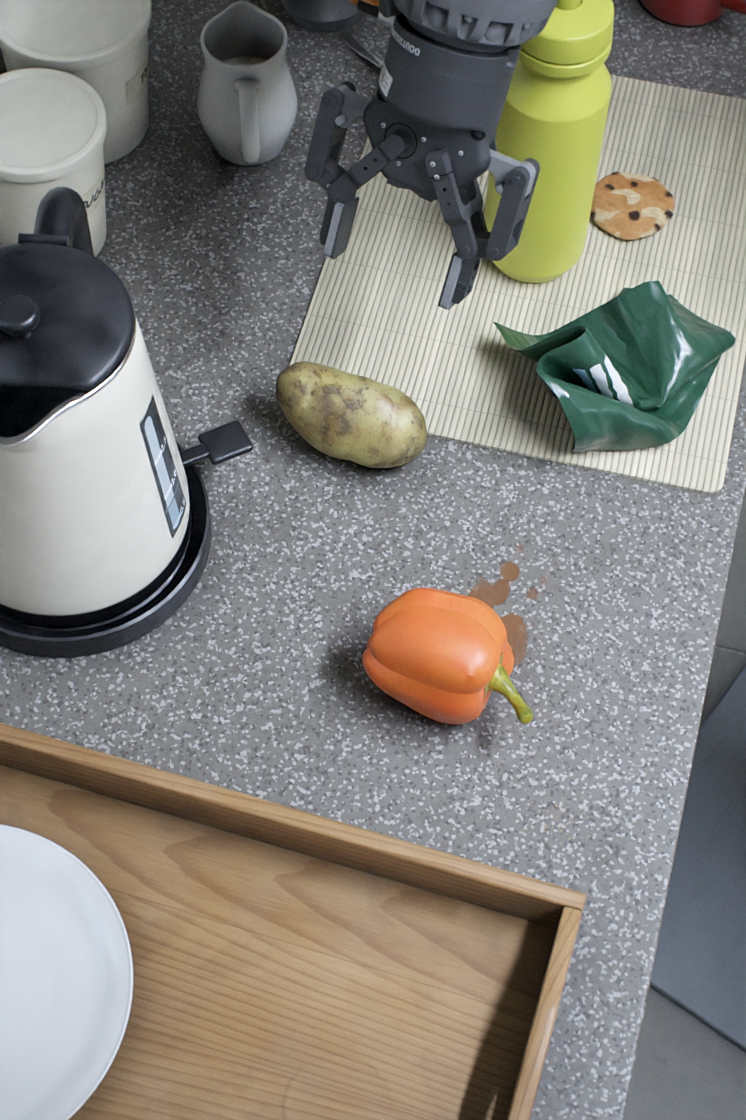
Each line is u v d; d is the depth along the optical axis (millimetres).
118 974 1010
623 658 1154
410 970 1033
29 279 1020
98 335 1002
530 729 1126
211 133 1347
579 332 1197
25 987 1017
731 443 1245
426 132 1084
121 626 1134
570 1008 1032
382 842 1035
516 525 1206
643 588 1182
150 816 1080
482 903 1050
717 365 1278
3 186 1232
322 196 1361
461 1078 1000
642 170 1377
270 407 1255
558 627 1165
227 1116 987
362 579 1182
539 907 1030
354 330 1289
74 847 1069
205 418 1249
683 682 1145
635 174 1365
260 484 1220
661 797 1103
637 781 1108
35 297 1013
